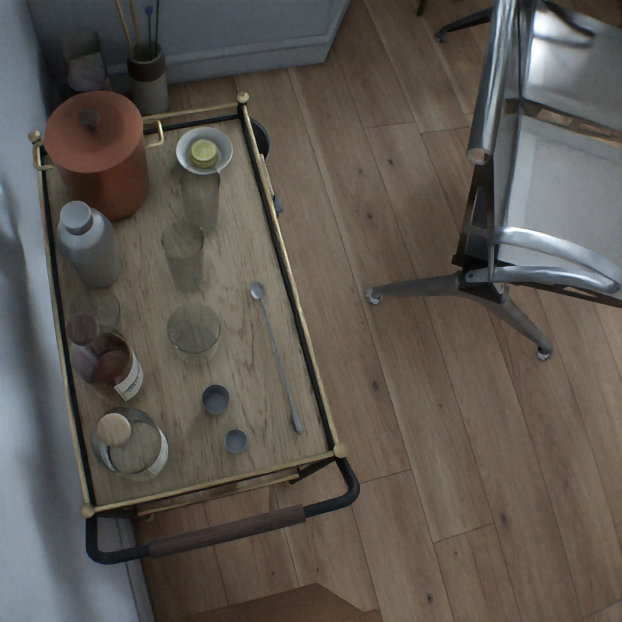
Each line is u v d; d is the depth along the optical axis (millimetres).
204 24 1880
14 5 1376
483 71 1287
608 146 1719
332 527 1681
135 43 1797
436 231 2016
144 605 1470
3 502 721
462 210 2054
